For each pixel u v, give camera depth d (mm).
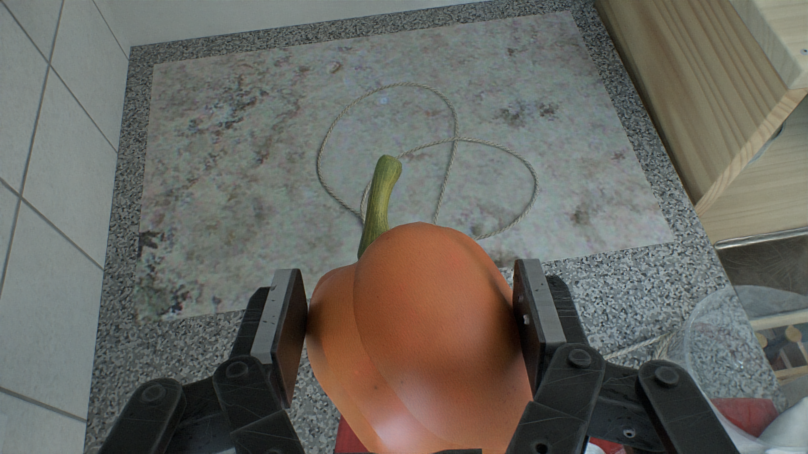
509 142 639
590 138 639
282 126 658
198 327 539
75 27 587
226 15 720
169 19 711
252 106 674
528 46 714
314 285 556
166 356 526
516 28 731
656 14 642
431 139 643
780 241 713
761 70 491
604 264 563
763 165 775
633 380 134
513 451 109
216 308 546
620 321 533
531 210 594
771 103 486
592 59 703
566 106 663
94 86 611
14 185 445
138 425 124
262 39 734
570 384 127
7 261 422
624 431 131
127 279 566
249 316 160
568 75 688
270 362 144
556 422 114
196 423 132
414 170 622
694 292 546
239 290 555
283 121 661
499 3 759
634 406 128
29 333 436
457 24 740
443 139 635
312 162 631
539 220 587
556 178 613
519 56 706
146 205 607
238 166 630
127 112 677
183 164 634
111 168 623
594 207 594
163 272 567
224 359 523
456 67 699
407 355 159
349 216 595
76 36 586
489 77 689
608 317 535
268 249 577
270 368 143
